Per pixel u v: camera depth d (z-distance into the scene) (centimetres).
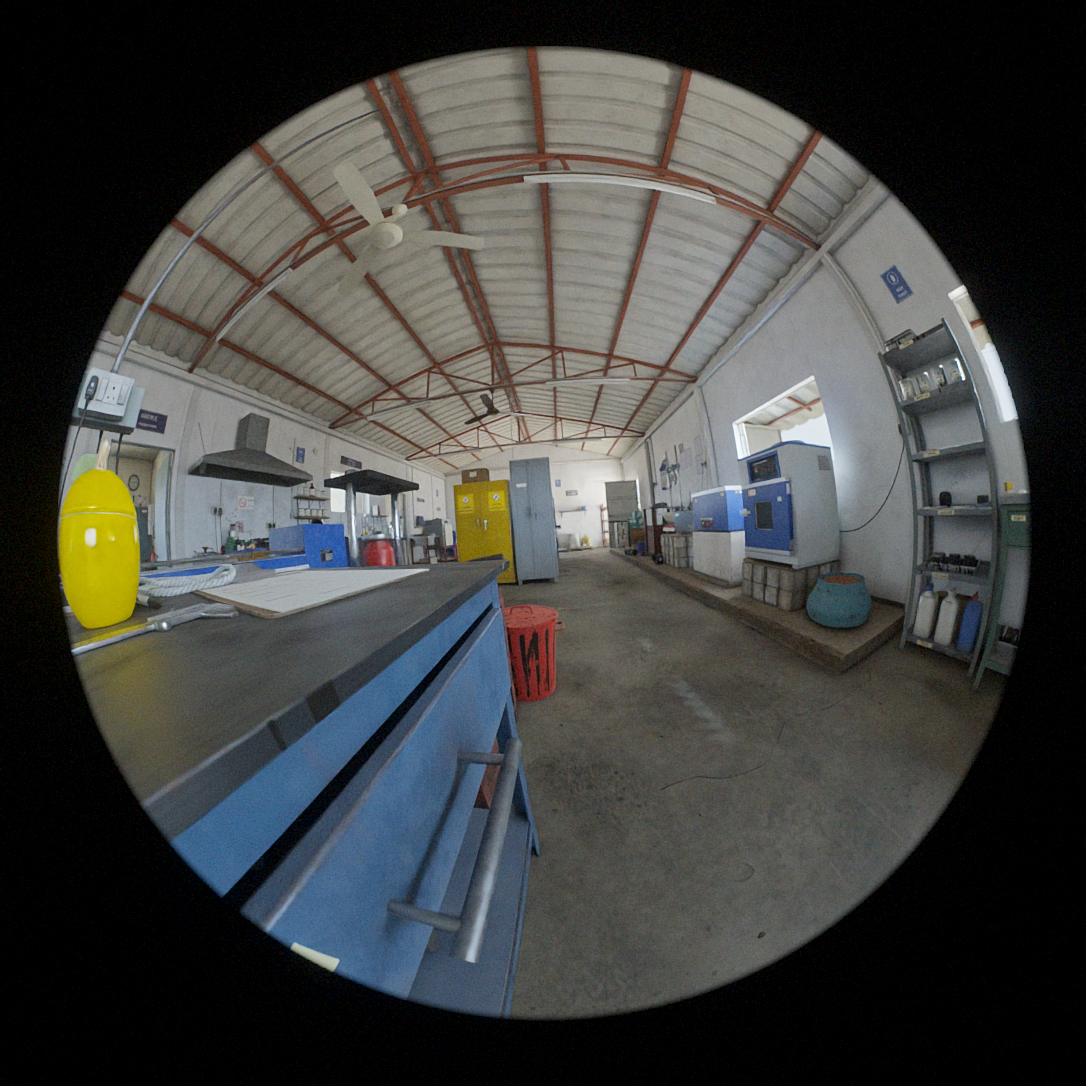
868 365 80.9
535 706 117.6
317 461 370.4
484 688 24.2
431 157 61.0
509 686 34.8
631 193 100.3
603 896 24.3
